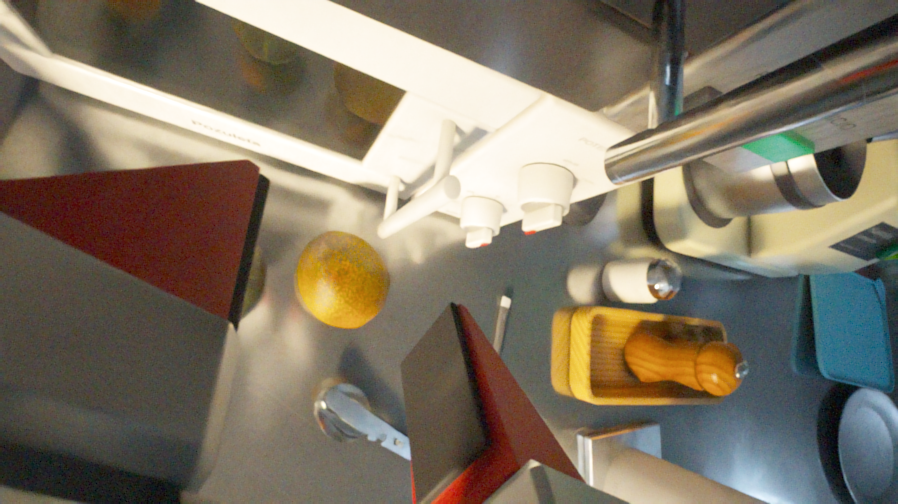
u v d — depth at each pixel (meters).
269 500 0.382
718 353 0.445
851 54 0.079
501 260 0.500
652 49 0.129
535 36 0.154
